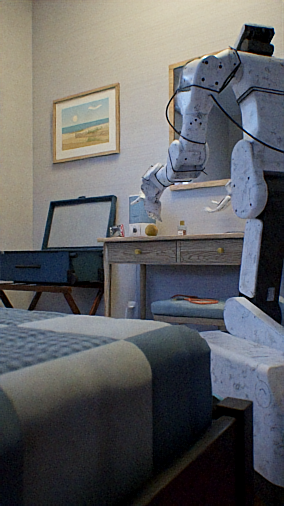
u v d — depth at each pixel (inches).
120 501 19.76
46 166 119.47
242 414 27.96
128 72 104.83
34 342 22.39
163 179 67.65
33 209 122.09
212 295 92.54
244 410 28.02
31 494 15.37
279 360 44.37
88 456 18.11
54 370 17.85
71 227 109.88
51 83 118.70
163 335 25.62
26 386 16.26
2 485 14.17
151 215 81.31
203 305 71.67
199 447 23.77
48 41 119.45
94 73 110.54
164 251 80.03
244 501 27.87
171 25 98.50
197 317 72.62
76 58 113.87
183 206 96.47
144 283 98.78
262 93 56.48
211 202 90.83
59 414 16.68
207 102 55.67
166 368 23.90
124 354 21.63
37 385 16.55
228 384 47.92
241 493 27.95
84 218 108.33
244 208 55.27
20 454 14.95
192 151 59.47
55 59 117.96
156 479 20.39
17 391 15.88
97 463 18.69
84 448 17.97
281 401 40.41
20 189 118.49
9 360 18.31
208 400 28.16
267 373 41.50
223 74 55.04
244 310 56.23
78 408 17.61
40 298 120.31
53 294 117.66
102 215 105.41
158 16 100.38
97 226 105.30
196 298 80.45
